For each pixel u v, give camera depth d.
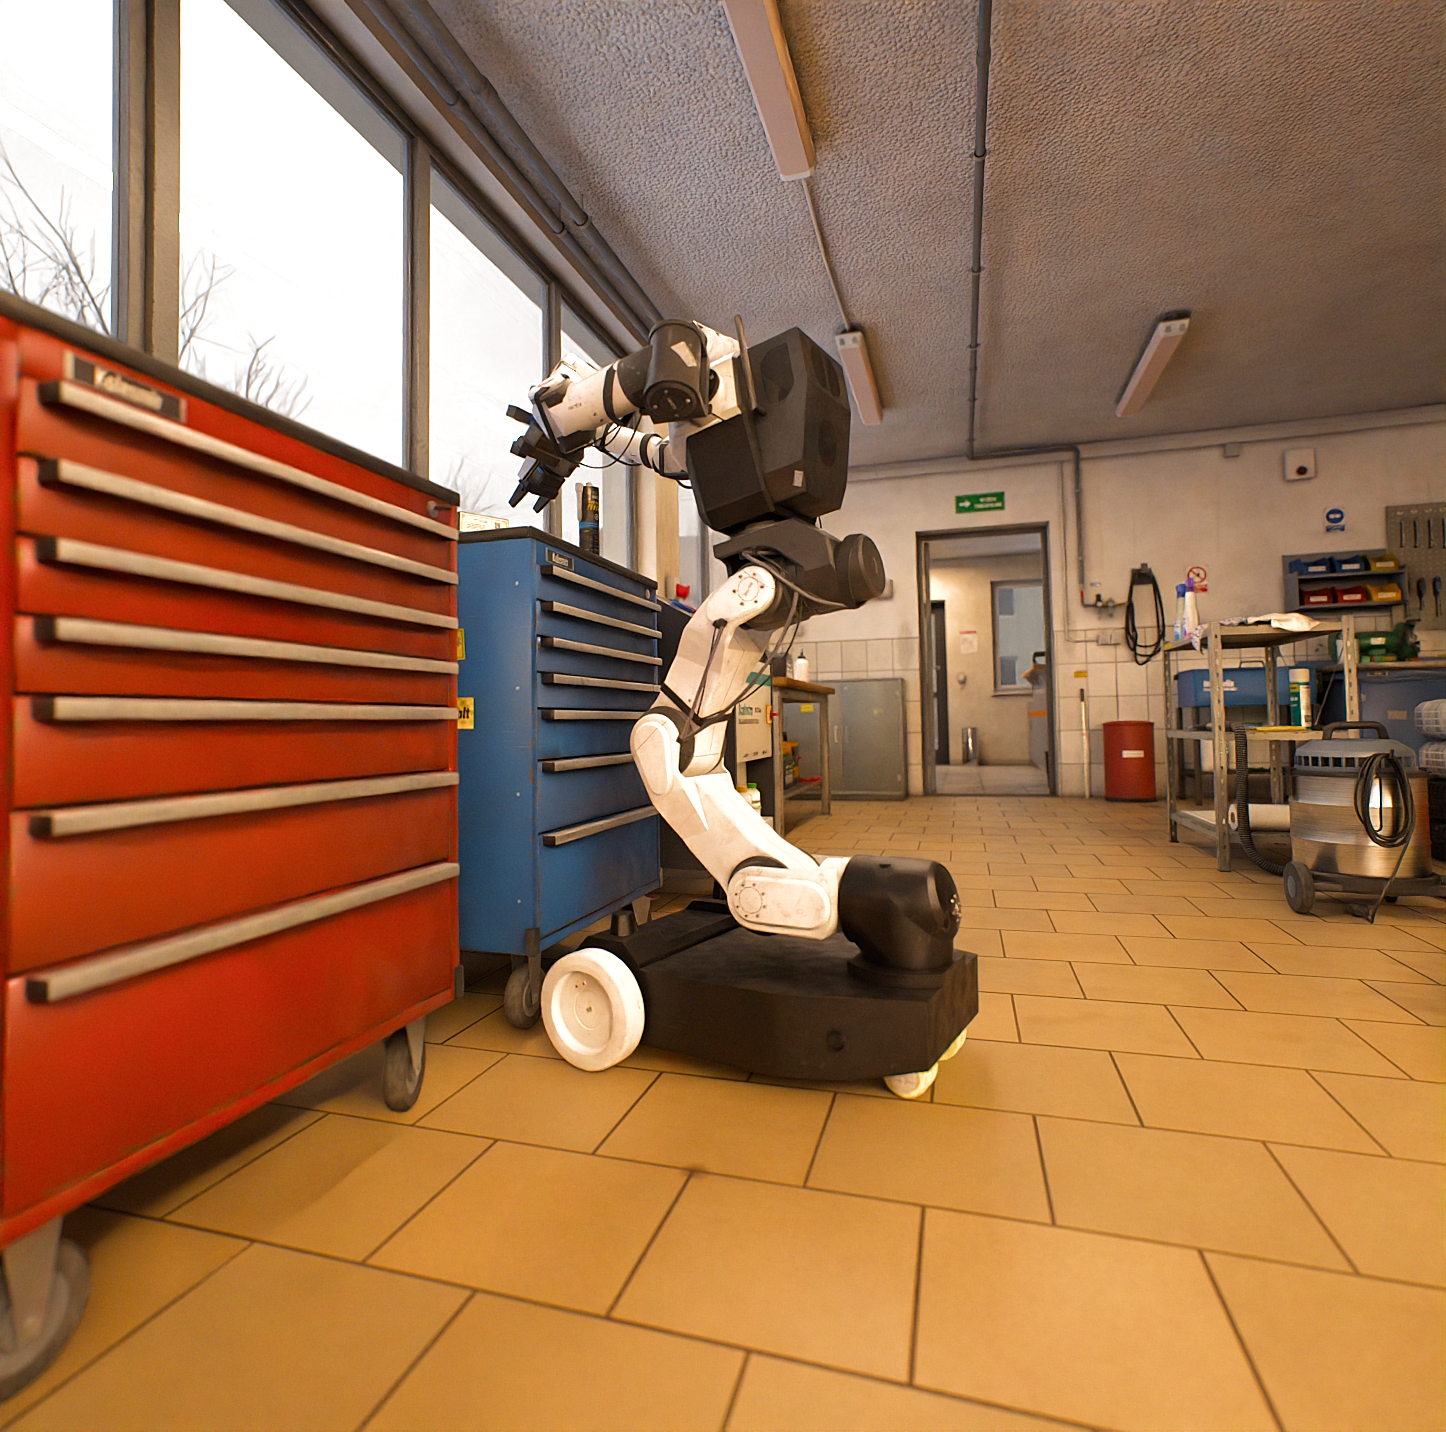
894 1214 0.978
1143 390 4.864
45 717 0.708
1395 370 4.892
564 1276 0.878
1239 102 2.729
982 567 10.328
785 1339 0.782
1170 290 3.919
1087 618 6.046
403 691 1.198
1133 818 4.701
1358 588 5.400
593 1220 0.977
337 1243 0.941
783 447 1.447
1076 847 3.706
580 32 2.410
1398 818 2.324
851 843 3.981
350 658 1.056
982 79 2.510
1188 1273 0.865
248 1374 0.754
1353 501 5.566
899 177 3.074
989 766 10.049
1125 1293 0.837
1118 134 2.864
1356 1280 0.852
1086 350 4.551
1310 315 4.192
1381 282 3.887
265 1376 0.751
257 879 0.938
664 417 1.425
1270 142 2.922
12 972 0.694
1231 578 5.770
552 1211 0.996
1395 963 1.912
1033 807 5.389
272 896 0.957
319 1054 1.021
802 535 1.459
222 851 0.894
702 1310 0.823
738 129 2.813
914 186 3.127
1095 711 6.002
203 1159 1.130
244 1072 0.912
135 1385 0.745
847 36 2.437
